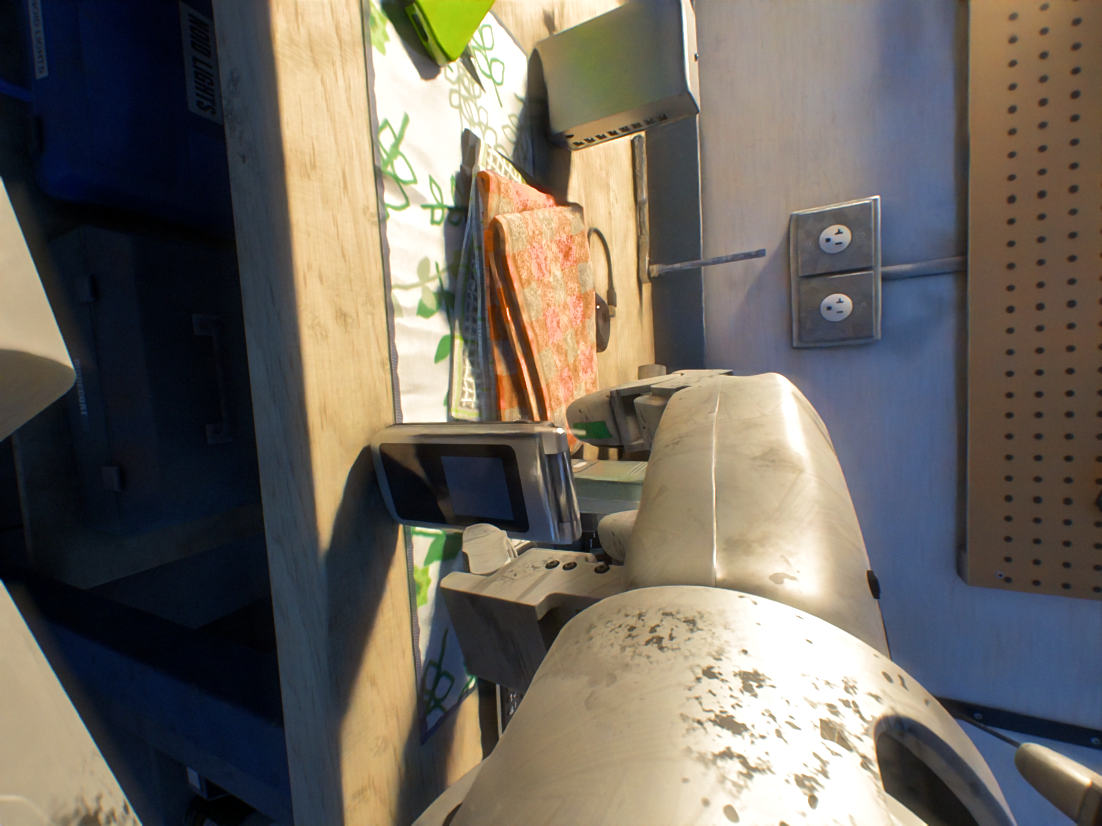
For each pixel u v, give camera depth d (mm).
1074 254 521
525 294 303
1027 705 602
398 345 247
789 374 693
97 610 484
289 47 195
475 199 294
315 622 208
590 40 374
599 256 534
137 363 576
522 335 307
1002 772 619
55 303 626
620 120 400
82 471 641
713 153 714
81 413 623
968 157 557
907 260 619
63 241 597
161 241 594
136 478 591
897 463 643
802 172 664
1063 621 579
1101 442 524
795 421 89
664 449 98
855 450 664
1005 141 538
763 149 683
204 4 718
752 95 684
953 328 603
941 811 56
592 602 96
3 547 718
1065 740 584
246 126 201
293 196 195
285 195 194
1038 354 541
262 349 209
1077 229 518
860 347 650
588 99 387
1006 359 554
